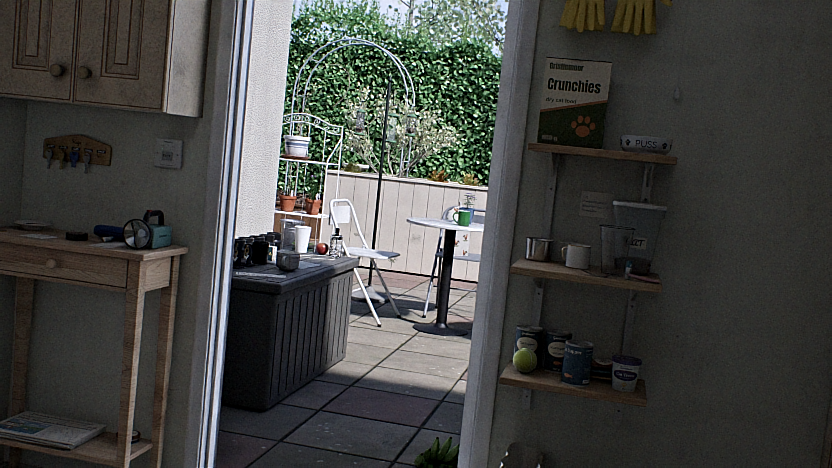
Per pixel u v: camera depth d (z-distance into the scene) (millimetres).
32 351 2919
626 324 2478
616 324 2496
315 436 3532
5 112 2766
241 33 2721
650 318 2475
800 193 2367
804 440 2406
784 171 2372
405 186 8362
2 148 2773
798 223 2373
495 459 2599
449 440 3248
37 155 2867
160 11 2479
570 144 2394
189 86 2626
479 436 2593
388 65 11061
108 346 2856
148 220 2615
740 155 2394
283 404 3925
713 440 2459
